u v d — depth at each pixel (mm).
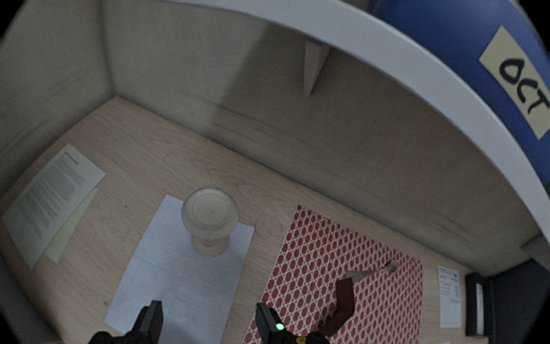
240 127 469
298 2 62
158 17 312
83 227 295
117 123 476
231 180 473
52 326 157
